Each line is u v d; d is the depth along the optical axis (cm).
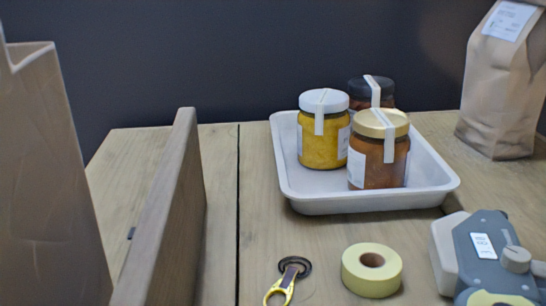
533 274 40.1
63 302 31.0
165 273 30.2
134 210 57.0
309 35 82.2
